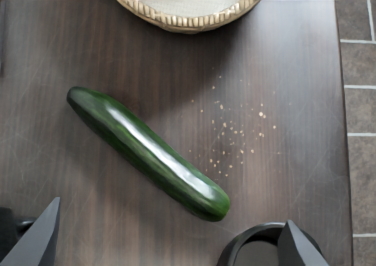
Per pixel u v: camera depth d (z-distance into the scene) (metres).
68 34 0.608
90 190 0.570
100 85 0.596
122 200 0.569
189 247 0.560
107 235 0.560
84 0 0.618
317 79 0.605
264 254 0.552
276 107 0.596
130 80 0.598
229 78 0.602
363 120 1.517
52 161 0.575
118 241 0.559
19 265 0.136
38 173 0.572
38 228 0.150
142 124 0.557
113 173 0.575
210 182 0.548
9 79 0.594
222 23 0.541
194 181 0.540
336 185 0.579
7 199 0.565
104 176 0.574
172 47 0.608
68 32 0.609
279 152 0.585
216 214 0.536
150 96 0.595
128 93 0.595
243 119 0.592
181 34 0.612
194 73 0.602
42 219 0.153
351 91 1.535
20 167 0.573
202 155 0.582
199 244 0.561
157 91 0.596
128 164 0.577
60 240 0.557
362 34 1.577
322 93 0.602
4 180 0.569
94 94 0.561
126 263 0.554
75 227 0.561
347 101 1.528
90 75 0.598
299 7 0.624
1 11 0.595
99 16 0.614
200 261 0.557
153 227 0.563
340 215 0.572
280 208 0.572
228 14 0.539
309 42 0.615
